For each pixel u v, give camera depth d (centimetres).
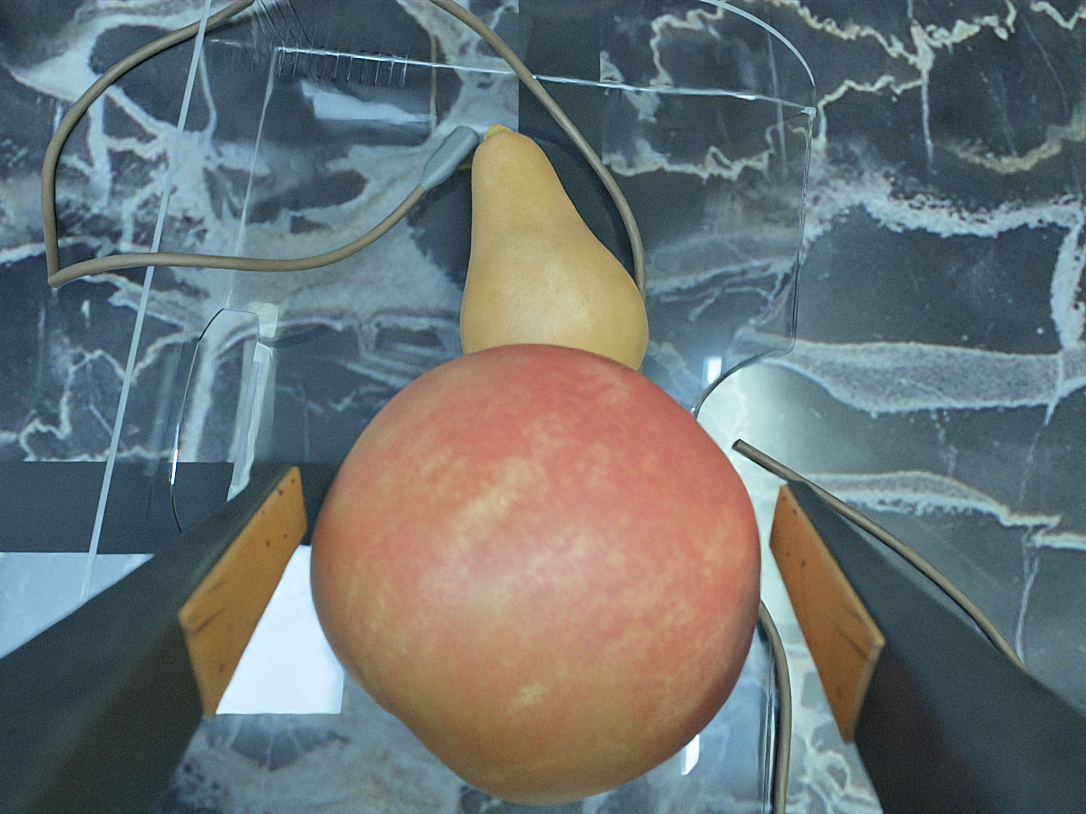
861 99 31.6
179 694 8.2
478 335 23.2
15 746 6.2
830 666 9.3
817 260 30.4
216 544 9.4
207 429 28.8
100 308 29.4
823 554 9.8
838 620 9.2
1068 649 28.2
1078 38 32.3
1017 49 32.1
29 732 6.4
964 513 28.9
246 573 9.8
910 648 7.9
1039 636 28.2
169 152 30.5
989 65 32.0
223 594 9.1
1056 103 31.8
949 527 28.8
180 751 8.3
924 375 29.7
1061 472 29.2
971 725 6.8
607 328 22.6
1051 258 30.6
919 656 7.8
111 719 6.9
